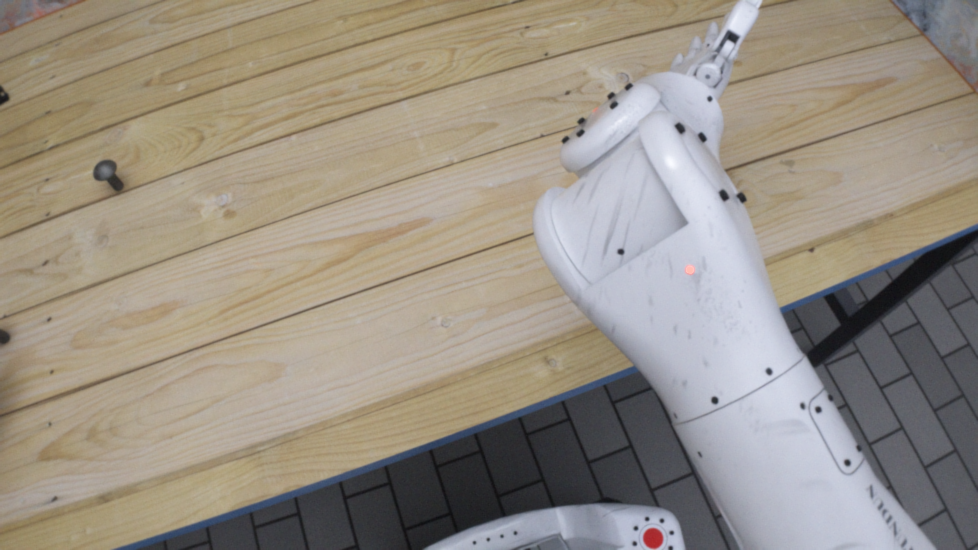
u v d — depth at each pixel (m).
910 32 0.828
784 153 0.721
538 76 0.781
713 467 0.296
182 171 0.723
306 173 0.717
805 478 0.270
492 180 0.707
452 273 0.653
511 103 0.760
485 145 0.730
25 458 0.563
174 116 0.766
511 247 0.666
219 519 0.556
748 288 0.291
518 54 0.800
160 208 0.699
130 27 0.856
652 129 0.300
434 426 0.579
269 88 0.782
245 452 0.568
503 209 0.688
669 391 0.310
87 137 0.756
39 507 0.540
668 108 0.393
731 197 0.317
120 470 0.559
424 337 0.620
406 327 0.625
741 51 0.802
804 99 0.762
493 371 0.603
